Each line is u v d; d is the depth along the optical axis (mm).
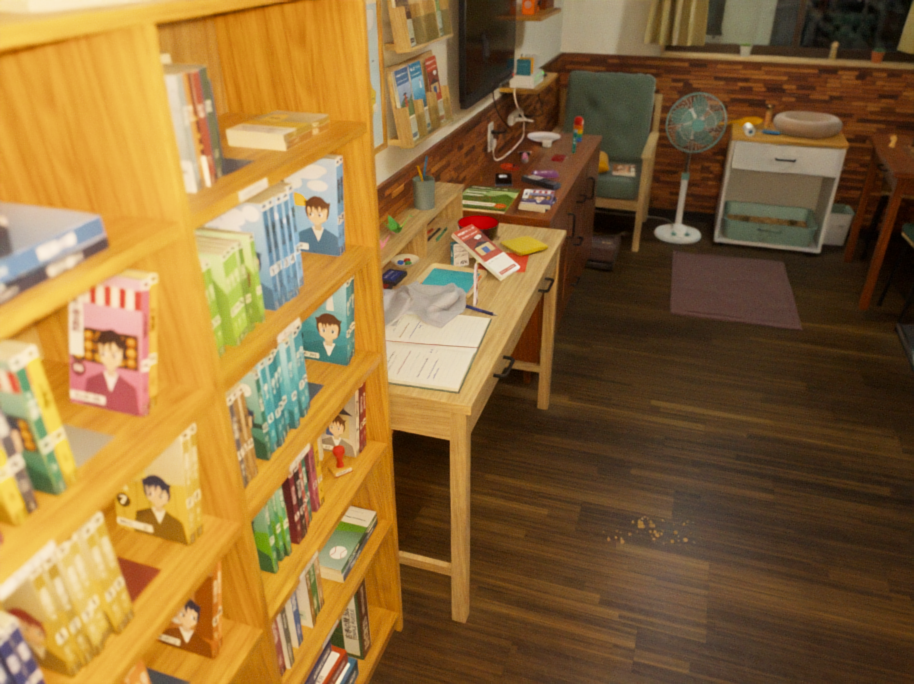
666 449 2664
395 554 1831
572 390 3007
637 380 3071
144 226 846
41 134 859
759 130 4045
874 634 1958
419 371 1721
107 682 863
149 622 939
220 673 1143
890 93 4046
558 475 2540
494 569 2169
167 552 1045
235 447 1041
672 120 4478
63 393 973
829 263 4134
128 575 1006
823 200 4226
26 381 730
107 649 903
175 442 999
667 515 2364
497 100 3230
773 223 4417
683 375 3104
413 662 1893
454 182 2842
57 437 780
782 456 2631
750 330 3448
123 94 796
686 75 4334
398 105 2125
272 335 1110
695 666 1878
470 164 3010
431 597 2078
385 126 2112
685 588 2102
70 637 853
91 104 816
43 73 816
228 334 1072
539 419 2830
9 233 724
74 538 835
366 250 1402
